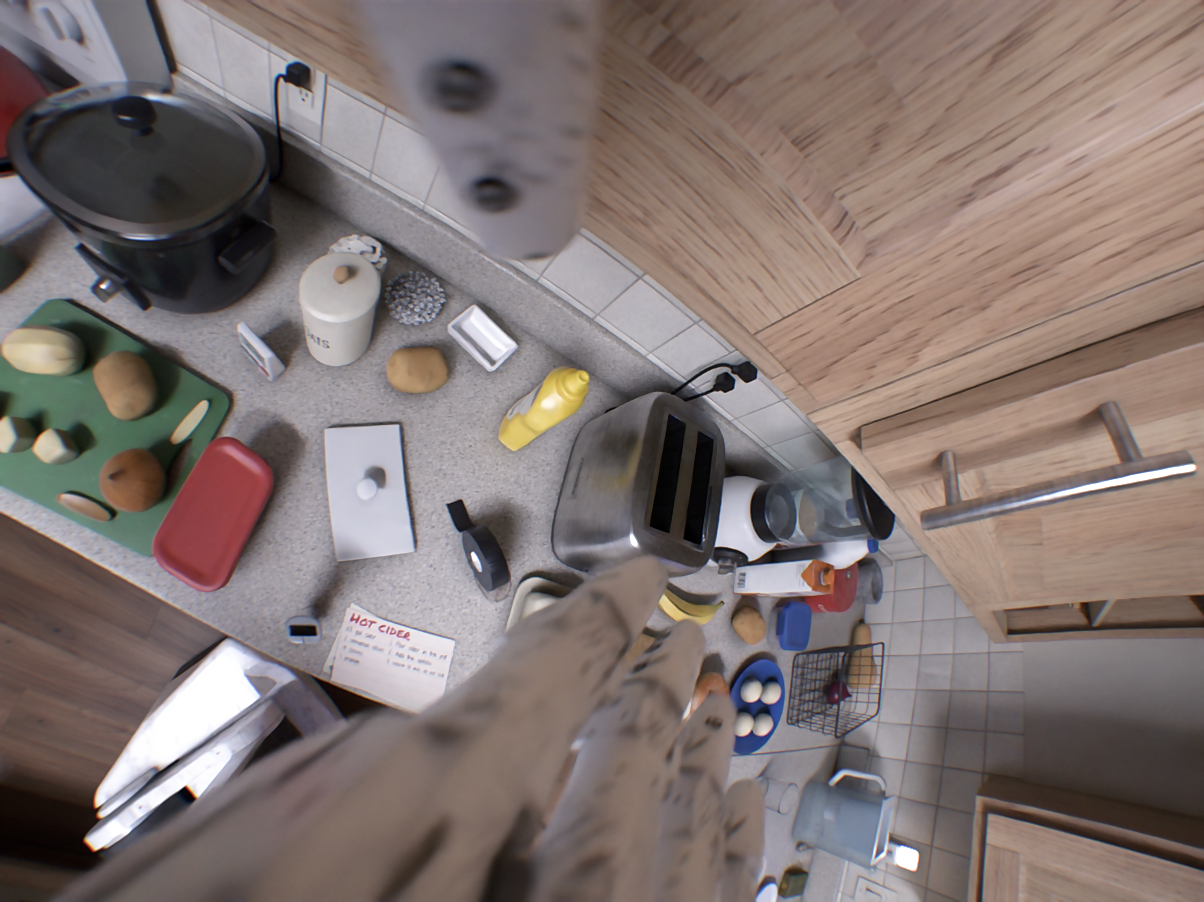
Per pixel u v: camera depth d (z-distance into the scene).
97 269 0.243
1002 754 0.563
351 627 0.410
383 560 0.462
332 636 0.393
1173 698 0.356
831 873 0.669
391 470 0.489
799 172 0.103
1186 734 0.317
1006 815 0.376
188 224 0.245
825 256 0.124
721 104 0.091
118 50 0.217
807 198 0.108
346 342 0.437
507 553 0.564
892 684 0.920
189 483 0.289
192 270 0.288
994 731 0.609
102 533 0.244
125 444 0.278
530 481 0.616
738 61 0.081
